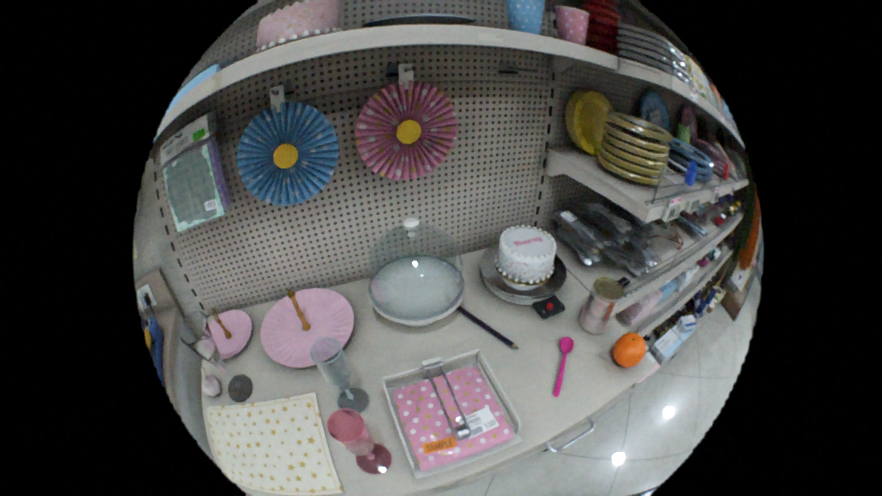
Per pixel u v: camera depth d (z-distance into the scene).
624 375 0.534
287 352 0.570
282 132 0.460
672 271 0.793
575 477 0.994
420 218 0.751
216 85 0.248
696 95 0.387
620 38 0.448
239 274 0.629
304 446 0.416
